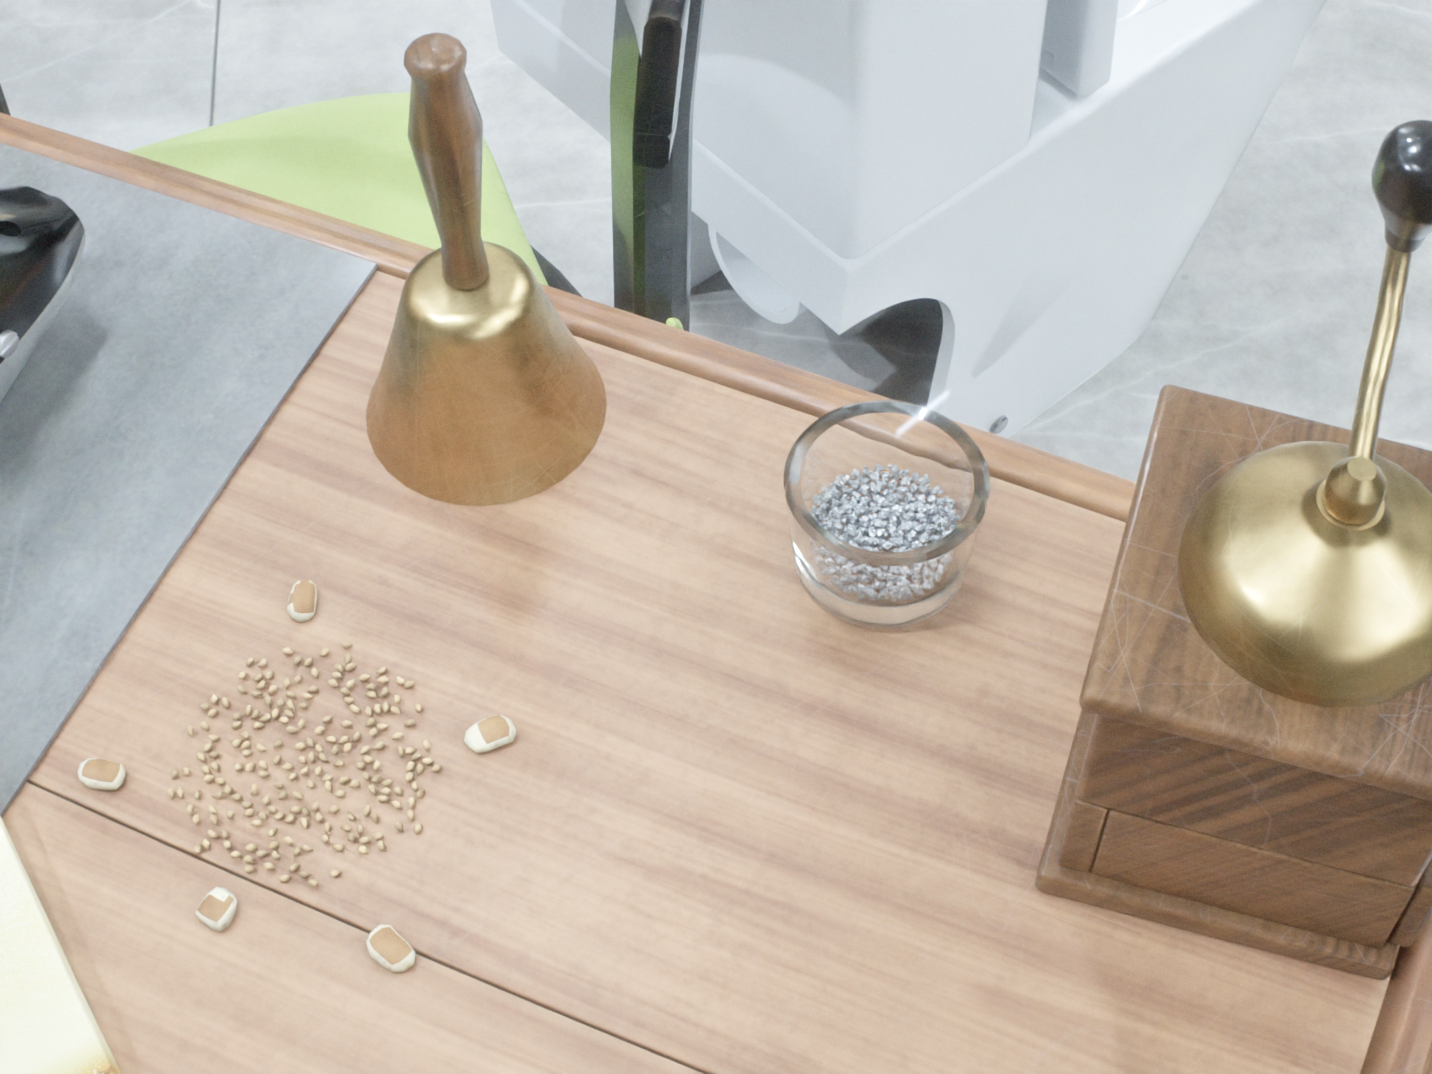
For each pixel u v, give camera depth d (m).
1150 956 0.509
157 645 0.561
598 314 0.625
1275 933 0.503
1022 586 0.568
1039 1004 0.503
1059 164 1.271
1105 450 1.537
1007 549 0.574
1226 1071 0.492
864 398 0.607
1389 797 0.447
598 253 1.646
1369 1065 0.492
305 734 0.546
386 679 0.552
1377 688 0.441
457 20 1.795
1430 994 0.504
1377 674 0.438
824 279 1.207
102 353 0.613
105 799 0.536
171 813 0.534
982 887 0.520
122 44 1.791
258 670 0.556
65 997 0.495
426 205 1.015
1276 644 0.439
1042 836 0.527
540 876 0.523
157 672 0.556
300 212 0.650
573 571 0.572
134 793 0.537
